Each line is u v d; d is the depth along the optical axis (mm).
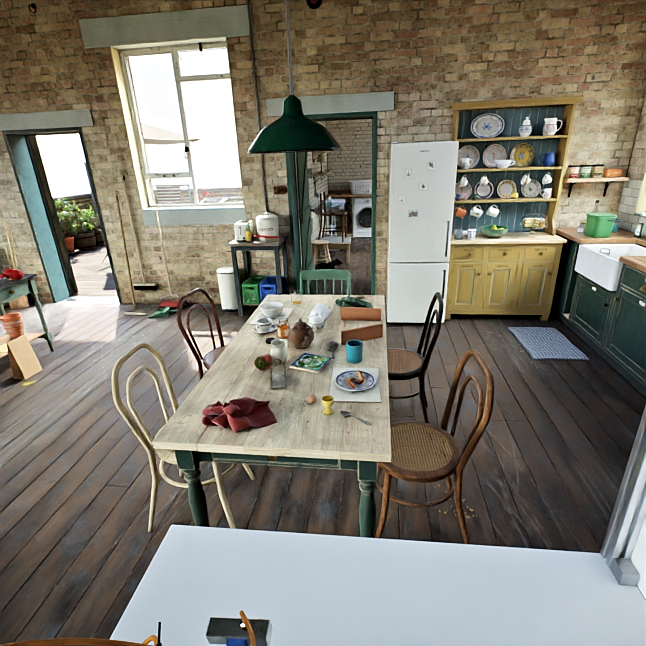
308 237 5576
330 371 1923
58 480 2394
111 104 4469
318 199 7862
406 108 4137
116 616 1662
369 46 3975
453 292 4335
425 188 3799
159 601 906
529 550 989
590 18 3687
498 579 925
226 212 4758
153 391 3289
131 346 4116
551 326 4200
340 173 9158
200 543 1040
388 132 4239
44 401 3208
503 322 4342
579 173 4093
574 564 952
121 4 4099
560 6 3680
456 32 3846
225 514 2121
